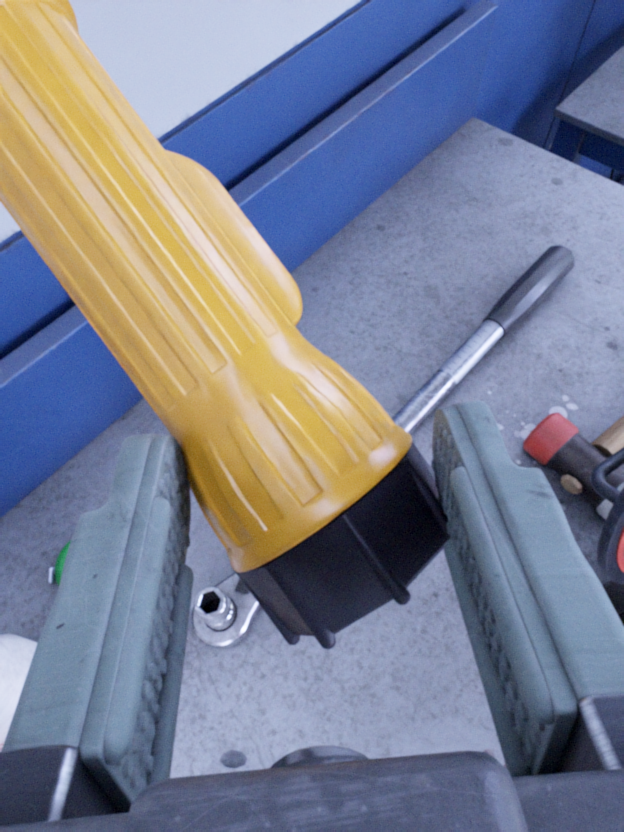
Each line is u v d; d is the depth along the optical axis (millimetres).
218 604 413
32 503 495
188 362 138
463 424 129
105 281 140
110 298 140
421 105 607
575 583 96
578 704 82
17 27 140
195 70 418
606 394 519
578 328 555
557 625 90
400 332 562
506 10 690
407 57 573
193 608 429
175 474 140
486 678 109
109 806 91
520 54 782
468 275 593
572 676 84
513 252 605
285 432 133
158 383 143
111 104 145
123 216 137
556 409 514
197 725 408
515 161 670
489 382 531
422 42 602
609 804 64
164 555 121
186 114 433
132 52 375
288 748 399
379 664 421
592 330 553
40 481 499
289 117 517
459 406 133
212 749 401
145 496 120
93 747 83
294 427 133
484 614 115
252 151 507
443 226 627
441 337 557
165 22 380
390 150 612
